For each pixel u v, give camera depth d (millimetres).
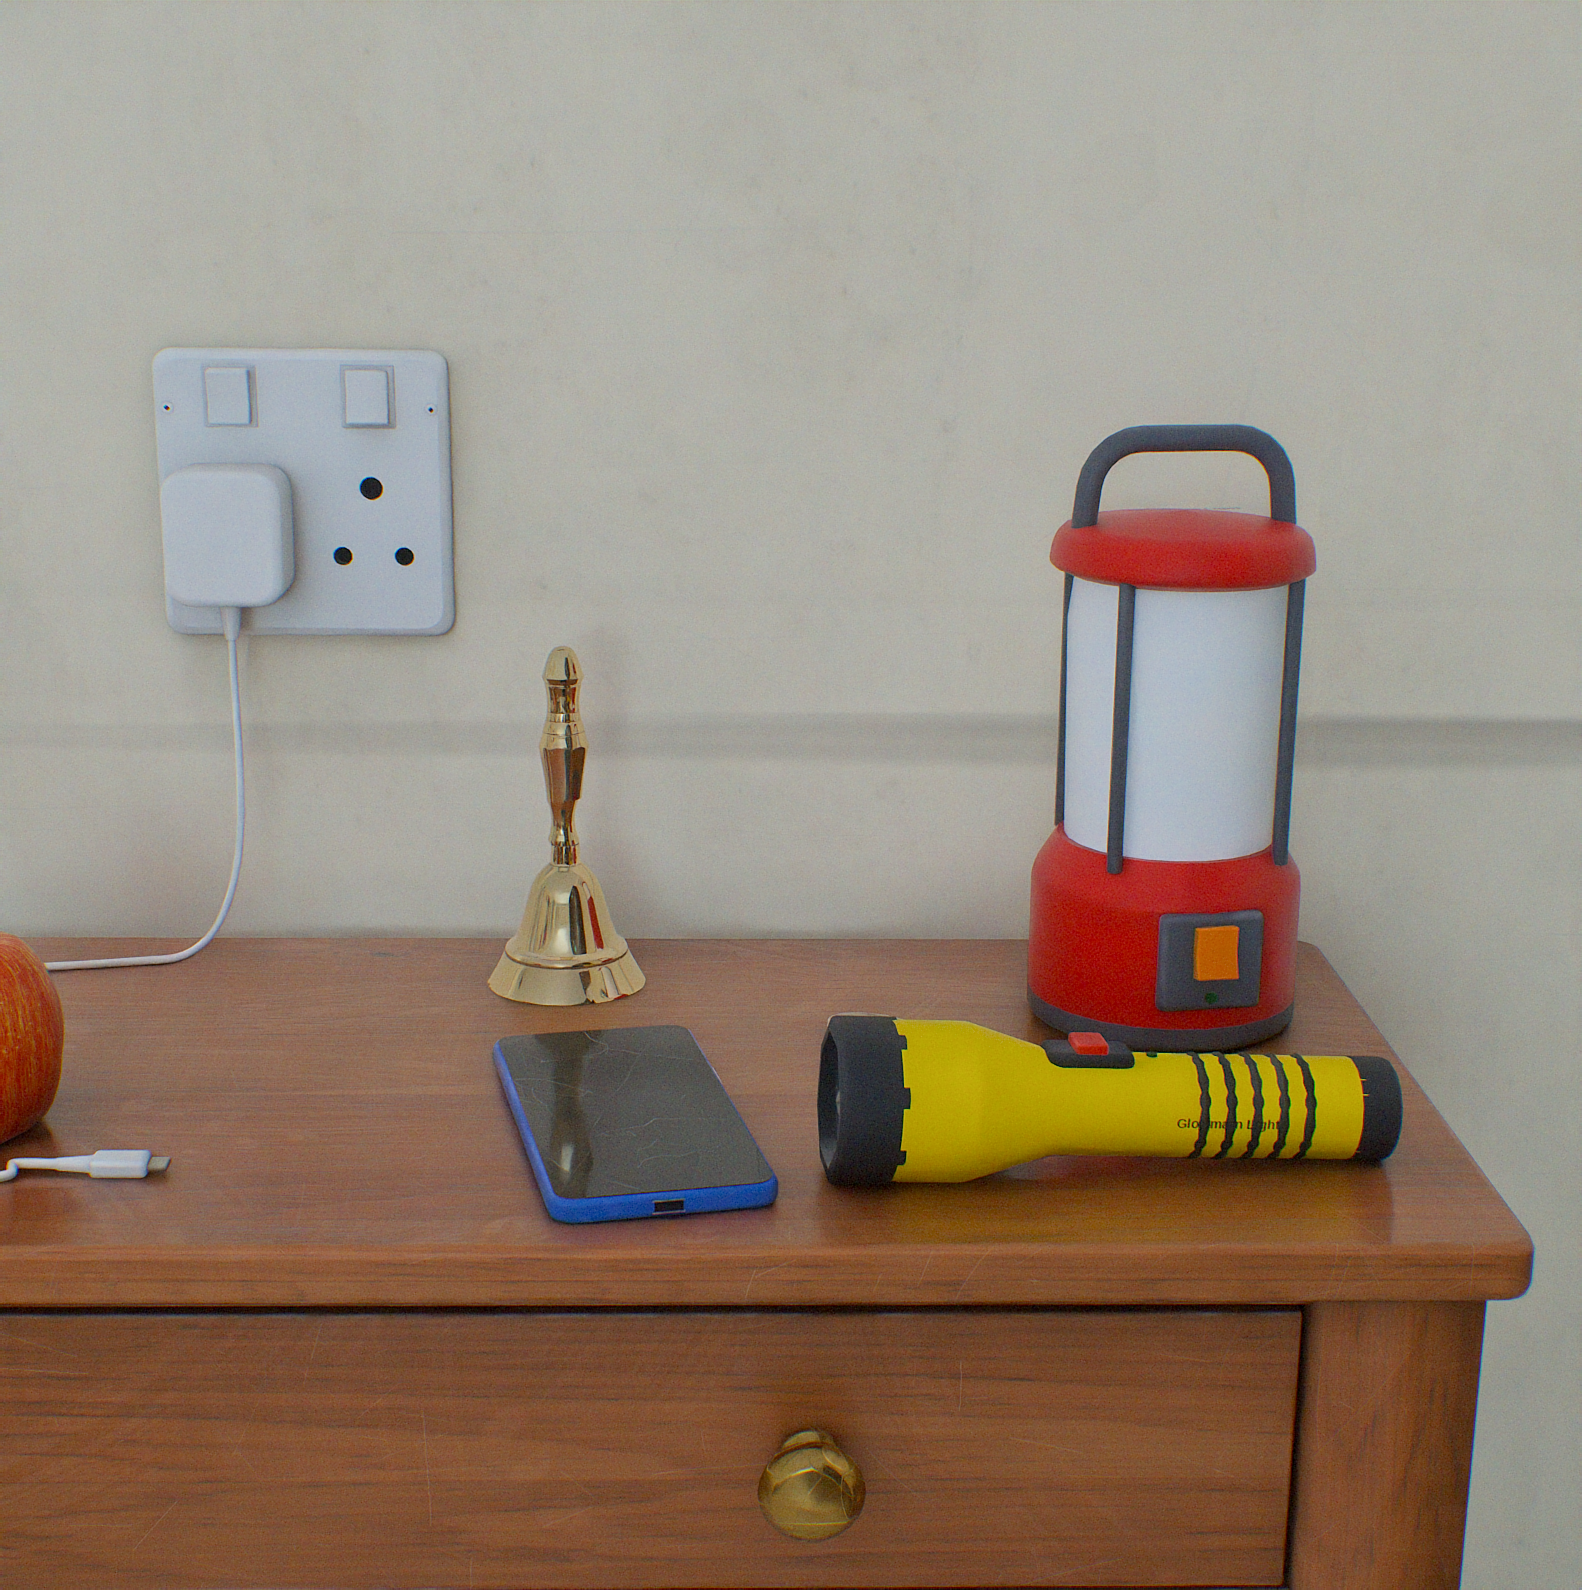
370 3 1000
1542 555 1073
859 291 1035
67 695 1072
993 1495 833
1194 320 1042
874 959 1061
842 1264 784
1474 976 1124
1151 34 1011
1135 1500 835
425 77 1008
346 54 1005
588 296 1033
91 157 1013
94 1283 779
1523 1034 1132
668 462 1052
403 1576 836
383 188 1019
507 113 1012
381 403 1029
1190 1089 830
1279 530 928
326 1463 824
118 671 1070
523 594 1065
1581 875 1112
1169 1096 828
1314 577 1073
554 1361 816
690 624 1071
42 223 1019
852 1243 787
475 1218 802
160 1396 815
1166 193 1028
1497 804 1102
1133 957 941
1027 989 998
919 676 1080
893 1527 836
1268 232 1033
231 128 1011
